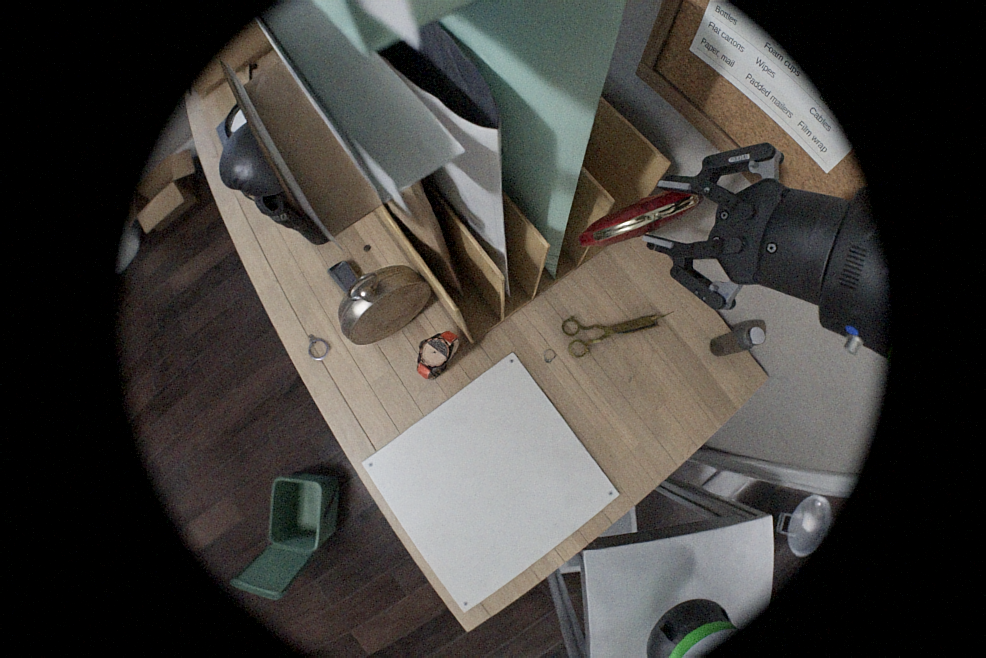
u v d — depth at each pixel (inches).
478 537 18.72
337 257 23.07
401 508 19.08
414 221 13.09
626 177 18.82
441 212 16.43
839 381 16.51
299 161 10.72
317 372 21.19
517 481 19.46
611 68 17.81
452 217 15.04
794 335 17.99
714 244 10.37
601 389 20.93
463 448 19.90
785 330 18.41
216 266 61.12
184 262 61.44
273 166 8.70
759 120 12.55
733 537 19.92
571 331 21.81
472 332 21.48
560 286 22.53
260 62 28.20
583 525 19.06
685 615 17.87
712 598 18.97
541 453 19.83
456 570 18.27
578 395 20.85
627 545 20.00
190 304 59.29
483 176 10.37
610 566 19.69
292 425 54.21
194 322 58.44
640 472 19.75
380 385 21.01
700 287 11.05
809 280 7.60
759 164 9.35
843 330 7.08
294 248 23.26
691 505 28.40
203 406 54.75
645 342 21.63
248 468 52.40
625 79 17.54
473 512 19.05
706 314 22.06
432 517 18.98
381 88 8.57
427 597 48.05
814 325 16.37
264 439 53.60
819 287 7.44
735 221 9.93
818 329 16.25
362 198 10.33
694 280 11.24
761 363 21.81
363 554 49.52
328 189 10.43
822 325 7.72
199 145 25.84
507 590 18.20
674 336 21.71
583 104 9.05
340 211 10.23
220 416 54.39
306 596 47.60
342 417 20.54
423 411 20.64
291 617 46.52
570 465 19.66
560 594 36.87
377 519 50.85
